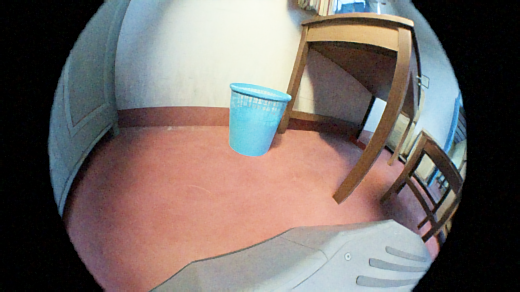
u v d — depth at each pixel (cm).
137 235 17.5
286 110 77.1
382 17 11.7
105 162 28.2
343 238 7.9
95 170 22.3
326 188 49.6
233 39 50.8
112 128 38.1
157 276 11.8
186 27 38.5
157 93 52.0
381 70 34.8
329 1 35.2
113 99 34.6
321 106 94.9
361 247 6.8
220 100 68.2
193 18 36.7
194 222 27.8
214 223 29.4
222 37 48.5
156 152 44.6
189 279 5.7
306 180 51.9
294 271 5.8
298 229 13.8
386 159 105.9
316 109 94.9
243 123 49.5
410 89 25.9
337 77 83.2
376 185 57.6
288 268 6.3
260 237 28.8
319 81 80.9
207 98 64.9
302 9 46.1
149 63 41.0
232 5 38.2
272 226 32.2
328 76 80.5
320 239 9.2
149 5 19.0
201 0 31.0
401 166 105.8
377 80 51.3
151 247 17.2
